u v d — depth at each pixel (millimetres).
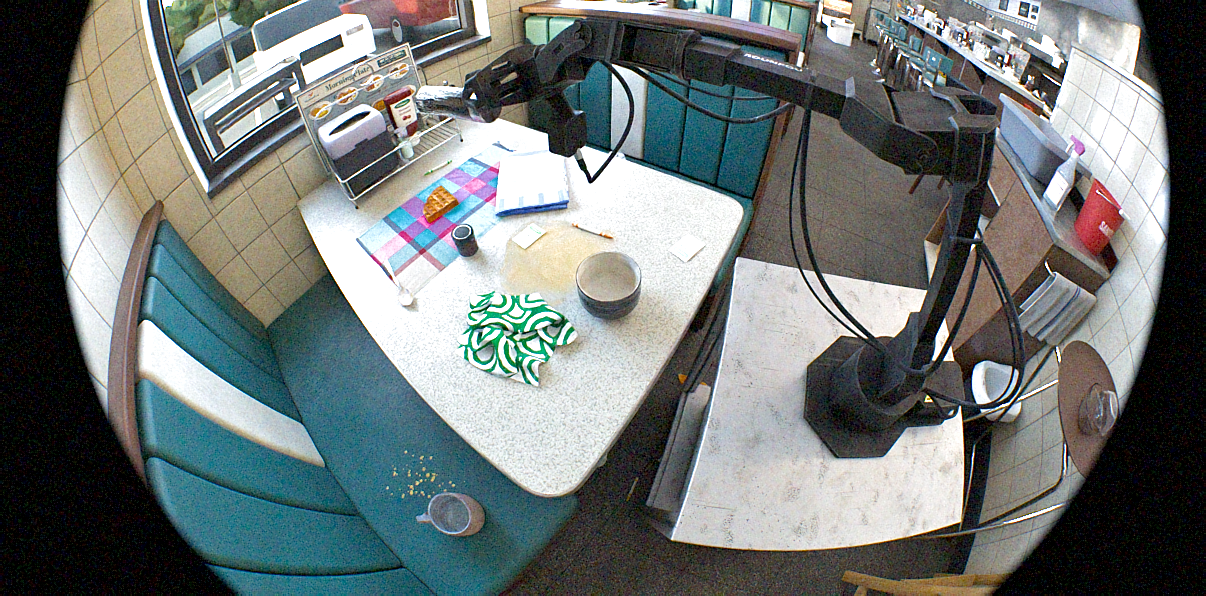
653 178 835
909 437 277
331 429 509
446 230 696
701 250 652
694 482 304
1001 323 580
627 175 845
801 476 284
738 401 388
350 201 775
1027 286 479
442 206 736
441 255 639
